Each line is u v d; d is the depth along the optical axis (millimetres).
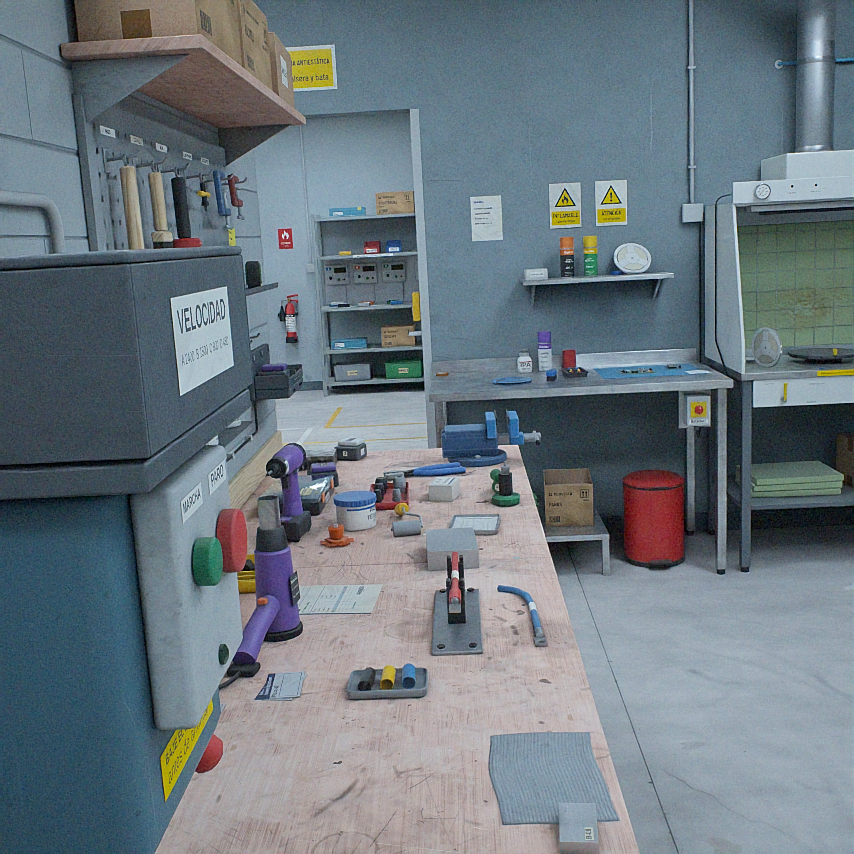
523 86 4681
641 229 4788
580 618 4010
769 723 3090
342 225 10371
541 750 1244
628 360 4890
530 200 4778
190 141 2184
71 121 1545
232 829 1112
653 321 4869
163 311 392
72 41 1566
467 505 2401
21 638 404
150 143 1946
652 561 4513
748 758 2895
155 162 1791
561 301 4864
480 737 1287
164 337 392
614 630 3872
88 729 411
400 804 1144
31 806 418
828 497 4464
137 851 425
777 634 3751
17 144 1349
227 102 2070
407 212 9936
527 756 1231
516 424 2790
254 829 1110
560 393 4262
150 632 429
